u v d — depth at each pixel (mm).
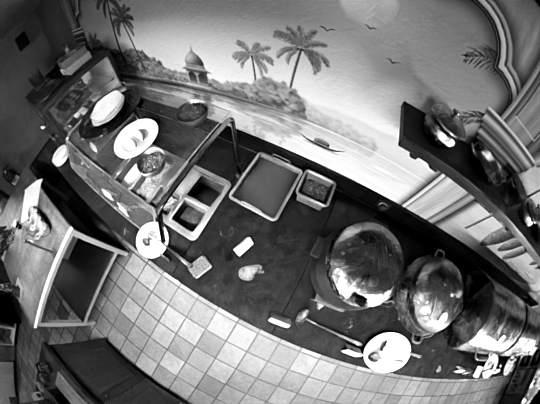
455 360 619
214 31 629
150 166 584
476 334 388
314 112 786
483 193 376
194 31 654
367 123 693
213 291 886
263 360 1434
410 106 516
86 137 687
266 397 1263
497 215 376
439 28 269
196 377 1330
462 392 870
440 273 566
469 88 337
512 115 262
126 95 799
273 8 471
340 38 473
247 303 867
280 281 912
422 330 538
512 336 284
